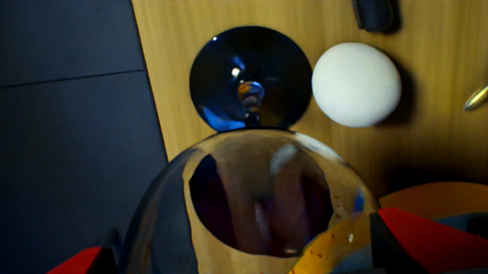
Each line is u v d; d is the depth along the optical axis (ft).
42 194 4.667
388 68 0.832
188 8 0.873
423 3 0.872
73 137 4.381
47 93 4.179
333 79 0.818
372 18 0.827
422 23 0.889
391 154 1.019
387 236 0.304
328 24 0.889
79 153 4.459
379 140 1.003
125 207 4.747
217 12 0.877
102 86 4.153
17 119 4.293
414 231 0.297
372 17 0.826
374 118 0.824
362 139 1.001
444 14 0.882
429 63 0.925
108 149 4.442
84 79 4.122
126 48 3.998
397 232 0.299
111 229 4.826
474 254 0.261
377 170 1.037
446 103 0.965
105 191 4.658
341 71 0.817
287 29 0.892
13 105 4.229
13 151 4.444
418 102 0.963
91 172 4.556
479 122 0.985
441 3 0.872
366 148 1.011
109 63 4.058
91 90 4.170
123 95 4.194
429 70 0.932
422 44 0.908
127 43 3.979
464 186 0.837
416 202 0.818
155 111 0.972
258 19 0.883
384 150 1.014
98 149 4.441
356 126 0.842
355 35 0.899
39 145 4.417
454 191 0.818
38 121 4.304
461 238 0.280
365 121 0.826
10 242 4.938
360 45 0.851
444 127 0.990
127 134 4.372
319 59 0.867
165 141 1.000
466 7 0.876
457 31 0.897
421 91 0.952
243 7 0.873
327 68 0.831
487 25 0.892
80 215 4.788
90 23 3.899
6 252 4.999
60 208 4.746
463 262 0.255
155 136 4.384
